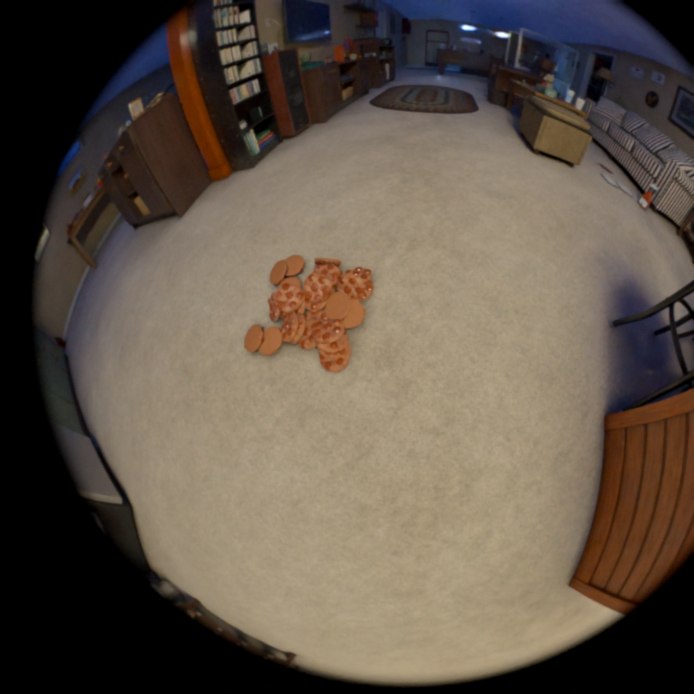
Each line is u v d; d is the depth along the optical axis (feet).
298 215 2.915
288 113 3.889
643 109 3.766
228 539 0.996
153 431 1.383
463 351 2.041
